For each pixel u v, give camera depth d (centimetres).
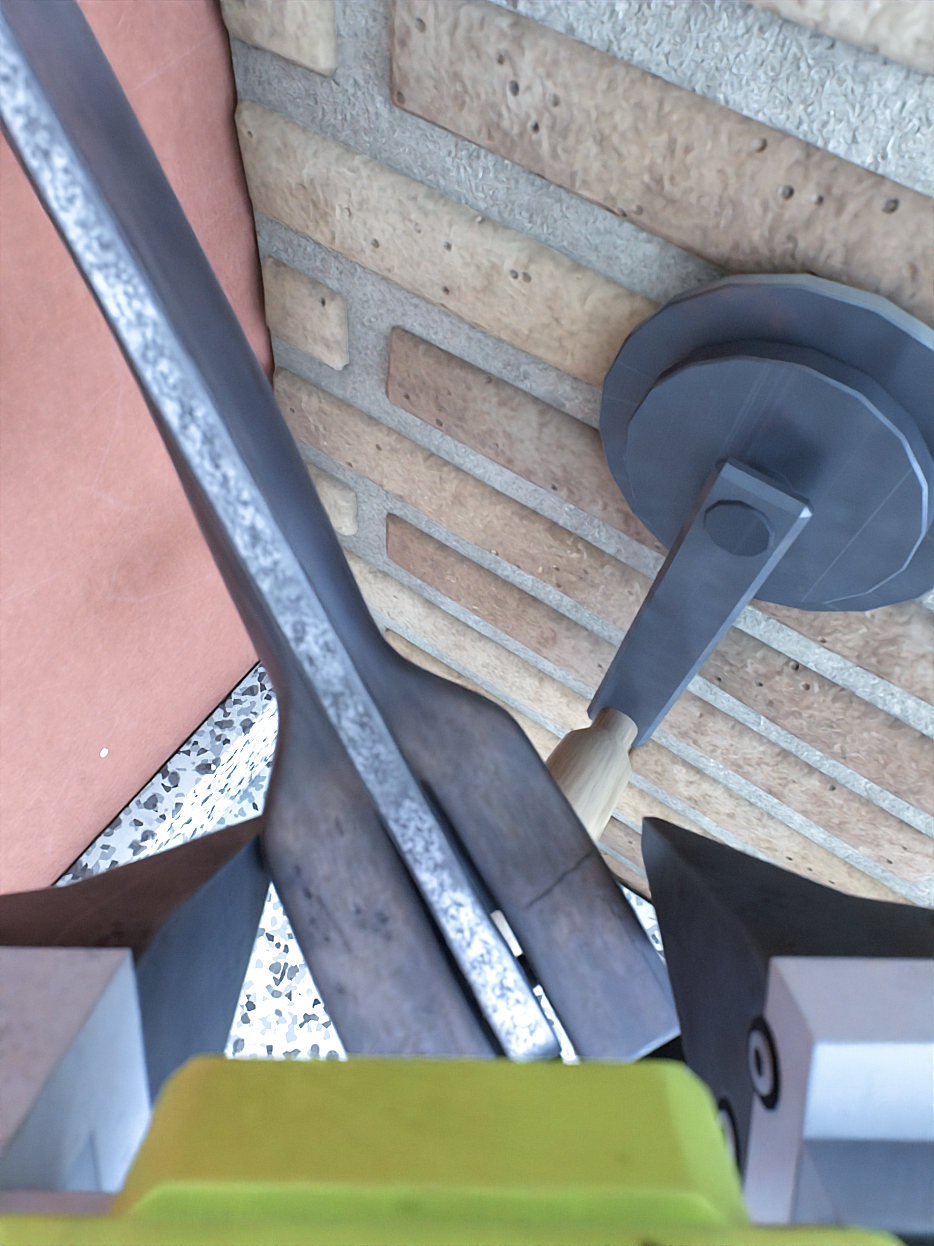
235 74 21.1
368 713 10.7
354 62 18.9
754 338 17.0
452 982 12.5
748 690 26.7
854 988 7.7
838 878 32.0
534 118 17.0
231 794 43.5
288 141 21.2
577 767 25.1
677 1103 5.1
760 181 15.5
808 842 32.0
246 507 9.7
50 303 20.5
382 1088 5.1
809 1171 7.2
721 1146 5.1
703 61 14.9
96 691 31.5
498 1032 12.1
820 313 15.9
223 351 12.3
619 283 19.2
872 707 24.5
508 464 25.3
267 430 12.5
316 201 22.1
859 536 18.1
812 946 8.7
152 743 37.6
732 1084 9.3
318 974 12.4
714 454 18.7
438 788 12.9
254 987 40.3
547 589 29.9
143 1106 8.6
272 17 18.8
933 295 15.2
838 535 18.4
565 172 17.5
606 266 19.1
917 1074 7.1
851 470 17.0
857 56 13.6
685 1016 11.3
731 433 18.0
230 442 9.5
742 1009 8.9
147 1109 8.7
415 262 21.6
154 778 39.2
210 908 10.7
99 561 27.5
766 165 15.2
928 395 15.8
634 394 19.8
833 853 31.7
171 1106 5.2
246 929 12.3
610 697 26.5
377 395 27.3
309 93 20.3
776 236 16.0
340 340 25.9
